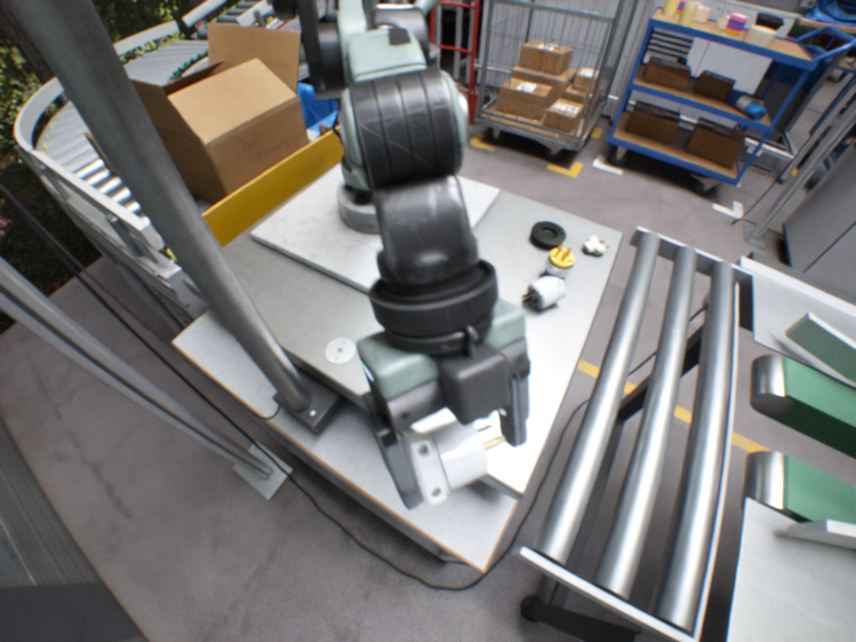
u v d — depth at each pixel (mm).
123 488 1085
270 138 633
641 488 358
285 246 569
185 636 838
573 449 398
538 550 332
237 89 583
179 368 1382
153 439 1198
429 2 508
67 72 133
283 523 1044
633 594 901
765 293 531
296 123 668
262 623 873
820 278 1427
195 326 614
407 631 871
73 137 932
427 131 113
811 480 345
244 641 842
